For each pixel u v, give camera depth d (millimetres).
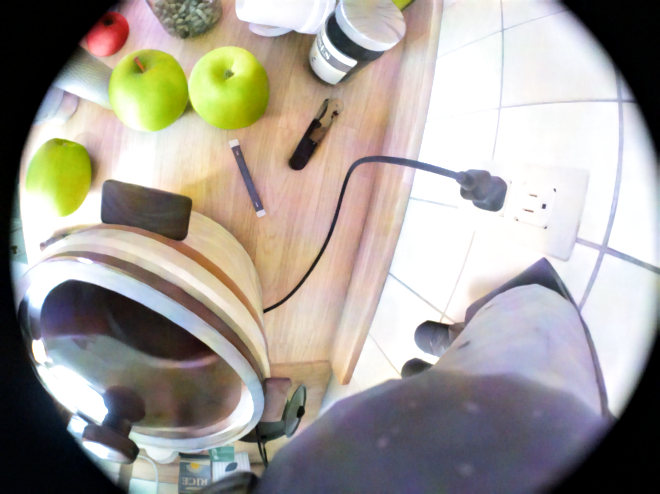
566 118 90
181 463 332
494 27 126
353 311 342
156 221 119
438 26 200
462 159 191
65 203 118
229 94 146
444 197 213
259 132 243
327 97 258
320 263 337
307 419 476
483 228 162
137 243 99
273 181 272
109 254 86
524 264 128
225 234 227
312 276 339
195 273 121
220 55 127
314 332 378
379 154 315
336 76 216
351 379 347
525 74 113
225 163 240
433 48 211
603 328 66
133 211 110
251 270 238
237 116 172
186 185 228
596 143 72
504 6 104
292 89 238
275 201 281
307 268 331
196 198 239
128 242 94
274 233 295
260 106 182
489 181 128
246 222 275
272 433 359
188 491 260
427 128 239
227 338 116
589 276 81
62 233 157
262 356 152
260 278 307
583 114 77
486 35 139
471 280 173
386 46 151
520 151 132
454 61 188
